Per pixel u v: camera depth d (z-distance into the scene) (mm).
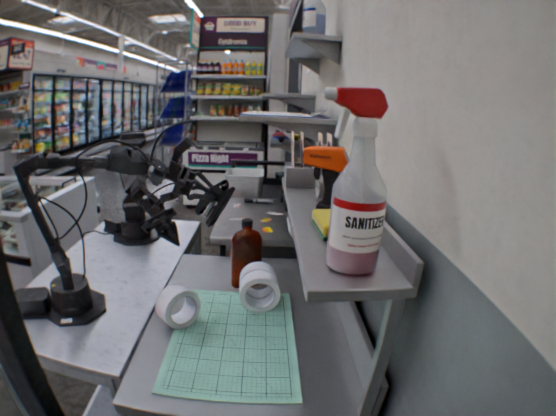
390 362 595
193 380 648
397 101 642
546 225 238
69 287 812
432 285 473
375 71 774
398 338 576
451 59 415
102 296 935
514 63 274
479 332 329
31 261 1608
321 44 1158
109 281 1044
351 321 790
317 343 802
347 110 480
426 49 492
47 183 2361
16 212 1570
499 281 307
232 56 4920
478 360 317
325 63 1469
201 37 4833
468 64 371
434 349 434
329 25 1351
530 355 228
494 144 330
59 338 717
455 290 403
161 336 790
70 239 2103
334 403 600
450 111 433
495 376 276
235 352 754
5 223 2158
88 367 643
